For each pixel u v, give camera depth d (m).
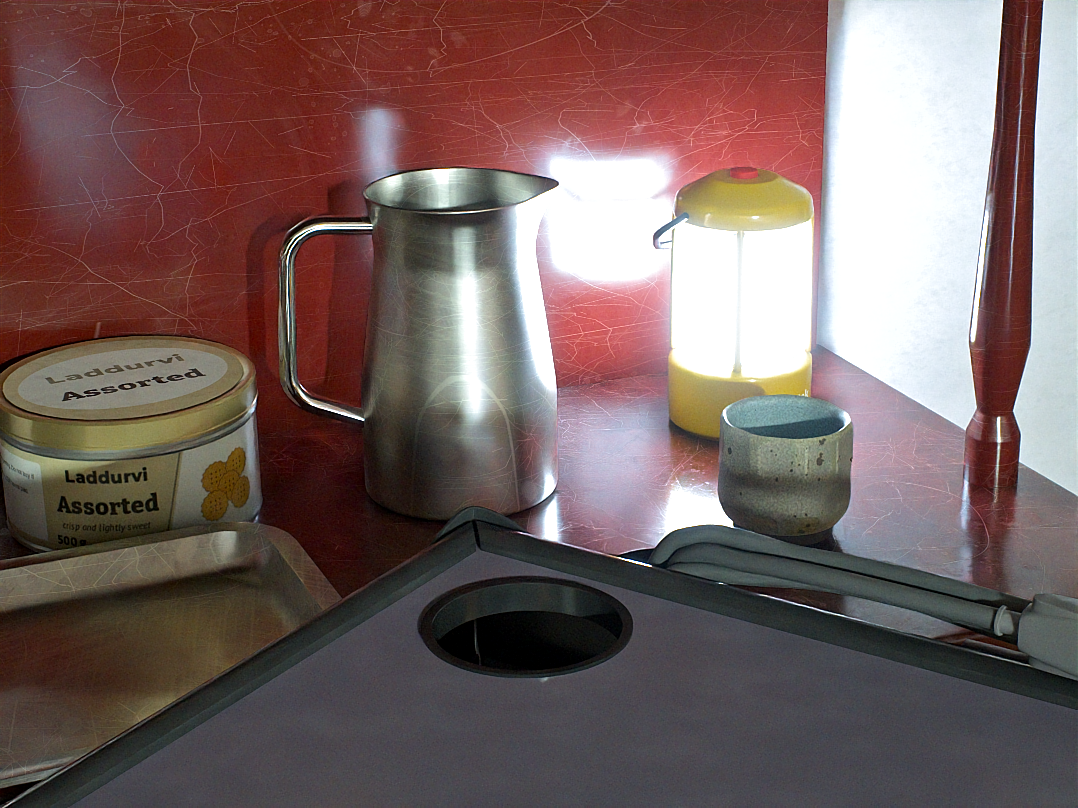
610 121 1.371
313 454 1.312
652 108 1.379
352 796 0.555
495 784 0.560
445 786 0.559
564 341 1.412
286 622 1.081
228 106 1.266
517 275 1.181
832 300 1.519
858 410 1.372
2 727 0.982
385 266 1.182
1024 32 1.150
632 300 1.422
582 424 1.355
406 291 1.173
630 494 1.242
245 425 1.191
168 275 1.287
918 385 1.575
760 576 0.661
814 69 1.418
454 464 1.191
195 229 1.284
